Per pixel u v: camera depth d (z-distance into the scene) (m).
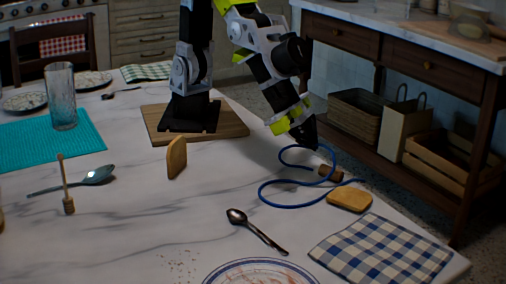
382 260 0.633
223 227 0.719
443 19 2.120
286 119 0.777
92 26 1.733
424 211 2.115
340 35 2.133
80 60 1.762
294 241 0.691
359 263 0.625
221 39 3.318
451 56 1.604
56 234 0.679
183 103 1.016
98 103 1.178
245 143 0.986
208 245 0.677
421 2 2.257
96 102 1.184
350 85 3.150
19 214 0.718
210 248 0.671
